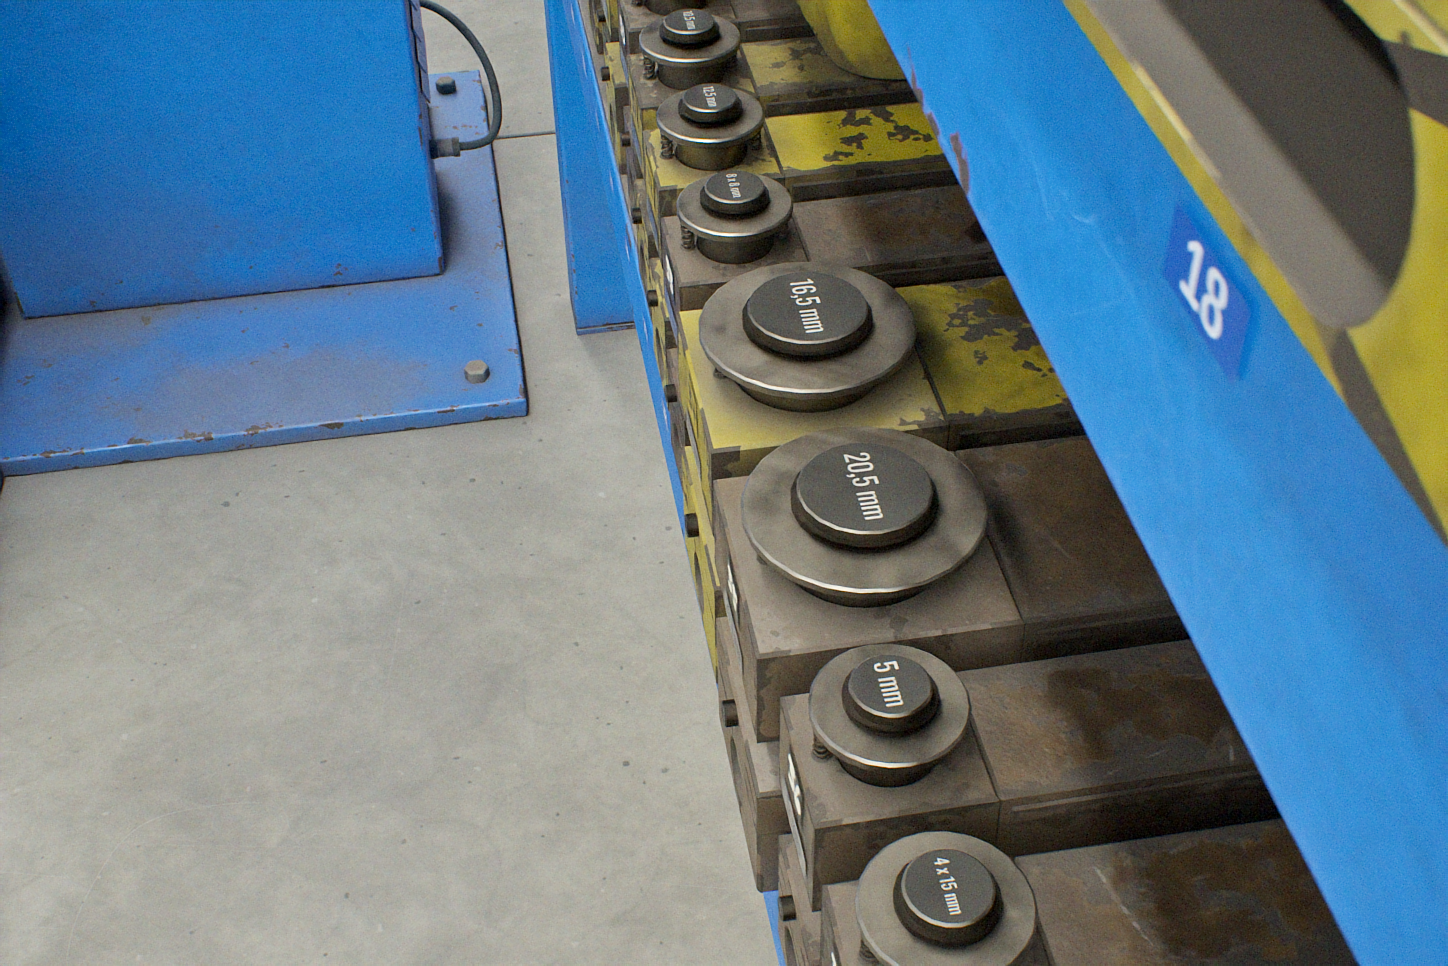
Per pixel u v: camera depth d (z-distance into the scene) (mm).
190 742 1270
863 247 710
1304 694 181
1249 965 460
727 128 743
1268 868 482
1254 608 191
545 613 1362
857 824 498
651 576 1391
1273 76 177
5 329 1614
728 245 697
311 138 1550
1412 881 163
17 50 1453
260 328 1611
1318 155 166
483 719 1282
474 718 1283
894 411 631
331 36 1490
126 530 1439
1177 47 182
